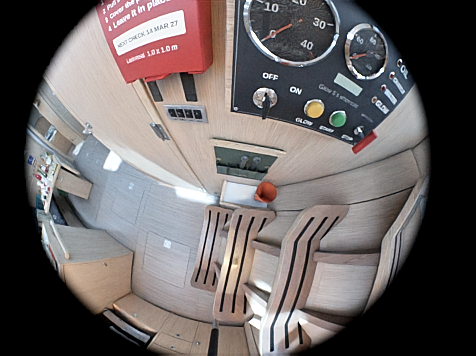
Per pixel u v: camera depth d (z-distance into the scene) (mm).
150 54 92
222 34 100
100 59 95
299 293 206
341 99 104
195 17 58
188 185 979
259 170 436
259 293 321
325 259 225
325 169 345
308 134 231
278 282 243
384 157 178
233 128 272
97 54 82
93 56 80
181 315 525
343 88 90
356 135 141
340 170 326
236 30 74
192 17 58
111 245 682
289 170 406
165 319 384
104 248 555
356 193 255
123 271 586
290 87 121
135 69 108
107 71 127
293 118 164
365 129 120
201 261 673
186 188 1155
